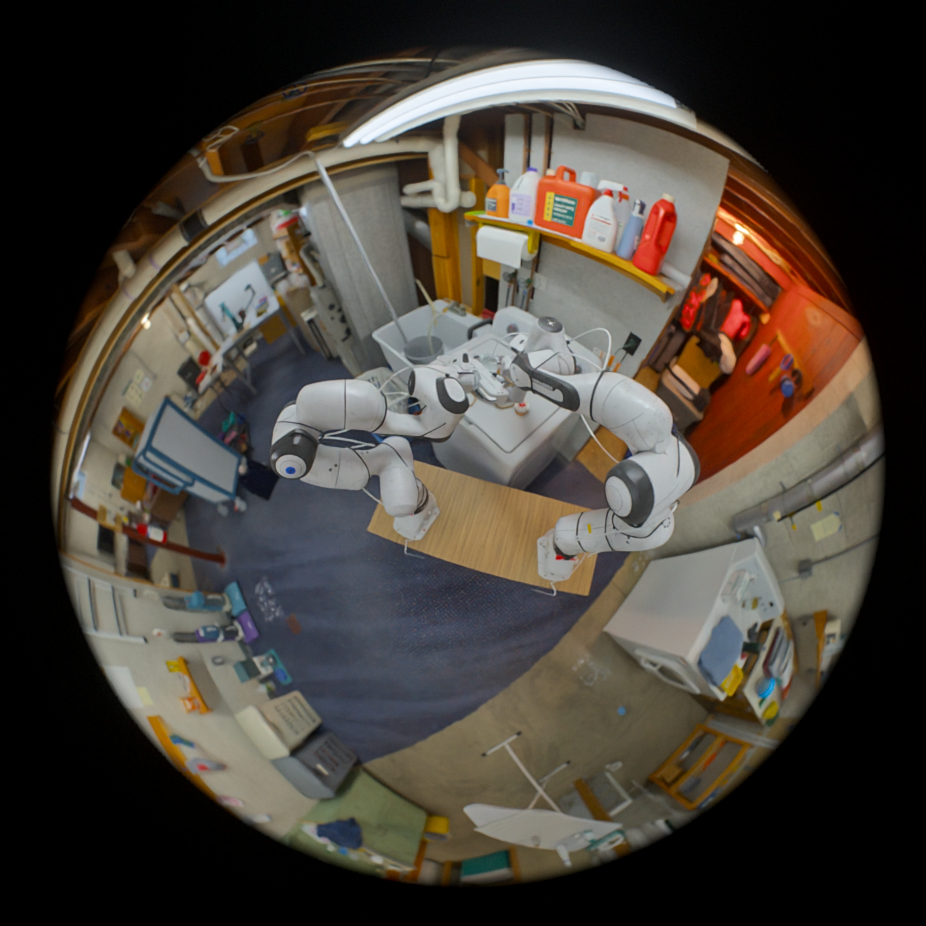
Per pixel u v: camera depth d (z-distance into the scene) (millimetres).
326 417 429
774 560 516
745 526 643
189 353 2149
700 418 1622
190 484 1099
